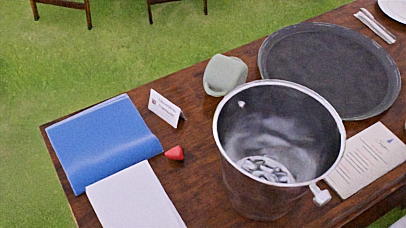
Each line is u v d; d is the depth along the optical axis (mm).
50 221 1548
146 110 860
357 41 1022
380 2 1120
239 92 633
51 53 2211
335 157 566
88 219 690
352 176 747
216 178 749
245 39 2319
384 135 813
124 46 2261
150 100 849
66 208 1586
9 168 1707
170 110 817
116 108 853
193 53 2229
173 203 713
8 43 2263
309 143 673
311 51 992
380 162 769
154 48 2253
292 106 664
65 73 2105
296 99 650
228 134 679
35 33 2328
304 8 2537
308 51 992
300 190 547
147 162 724
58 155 774
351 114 854
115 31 2351
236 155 750
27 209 1581
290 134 705
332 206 714
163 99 818
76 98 1986
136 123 825
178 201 716
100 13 2470
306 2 2553
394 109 873
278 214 655
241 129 705
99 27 2375
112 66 2147
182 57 2205
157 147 772
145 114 853
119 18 2438
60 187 1649
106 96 1998
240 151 750
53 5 2519
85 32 2341
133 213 655
